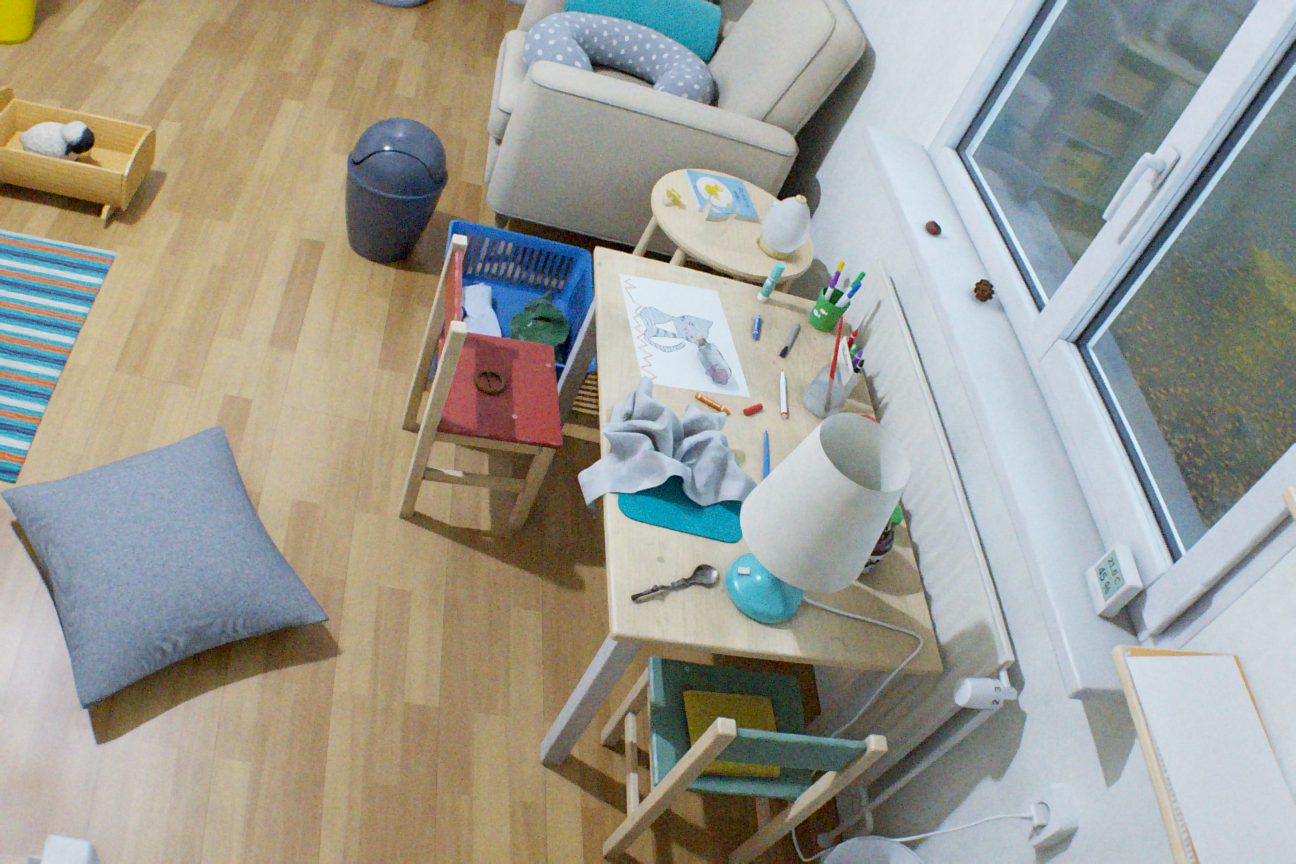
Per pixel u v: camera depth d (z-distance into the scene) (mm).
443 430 1895
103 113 2572
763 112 2540
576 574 2147
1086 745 1375
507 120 2509
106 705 1551
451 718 1815
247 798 1555
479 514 2158
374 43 3320
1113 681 1257
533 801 1762
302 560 1916
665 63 2729
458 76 3349
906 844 1735
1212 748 1006
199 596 1624
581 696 1645
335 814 1602
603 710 1947
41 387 1909
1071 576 1369
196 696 1639
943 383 1956
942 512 1772
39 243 2161
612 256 2044
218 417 2060
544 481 2287
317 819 1582
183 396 2058
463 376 2000
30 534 1606
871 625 1630
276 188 2622
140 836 1428
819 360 2062
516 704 1887
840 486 1332
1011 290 1791
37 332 1994
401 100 3126
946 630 1689
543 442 1963
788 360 2023
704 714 1650
